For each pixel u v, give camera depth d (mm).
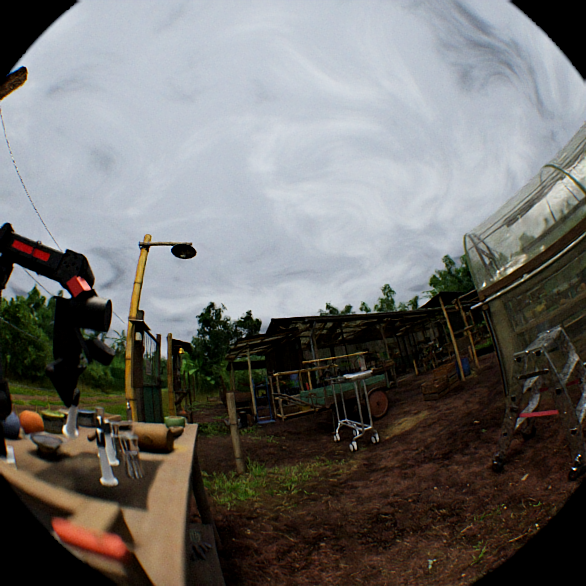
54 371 156
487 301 1505
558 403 327
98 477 161
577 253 669
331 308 38787
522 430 655
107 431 276
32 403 2046
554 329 594
